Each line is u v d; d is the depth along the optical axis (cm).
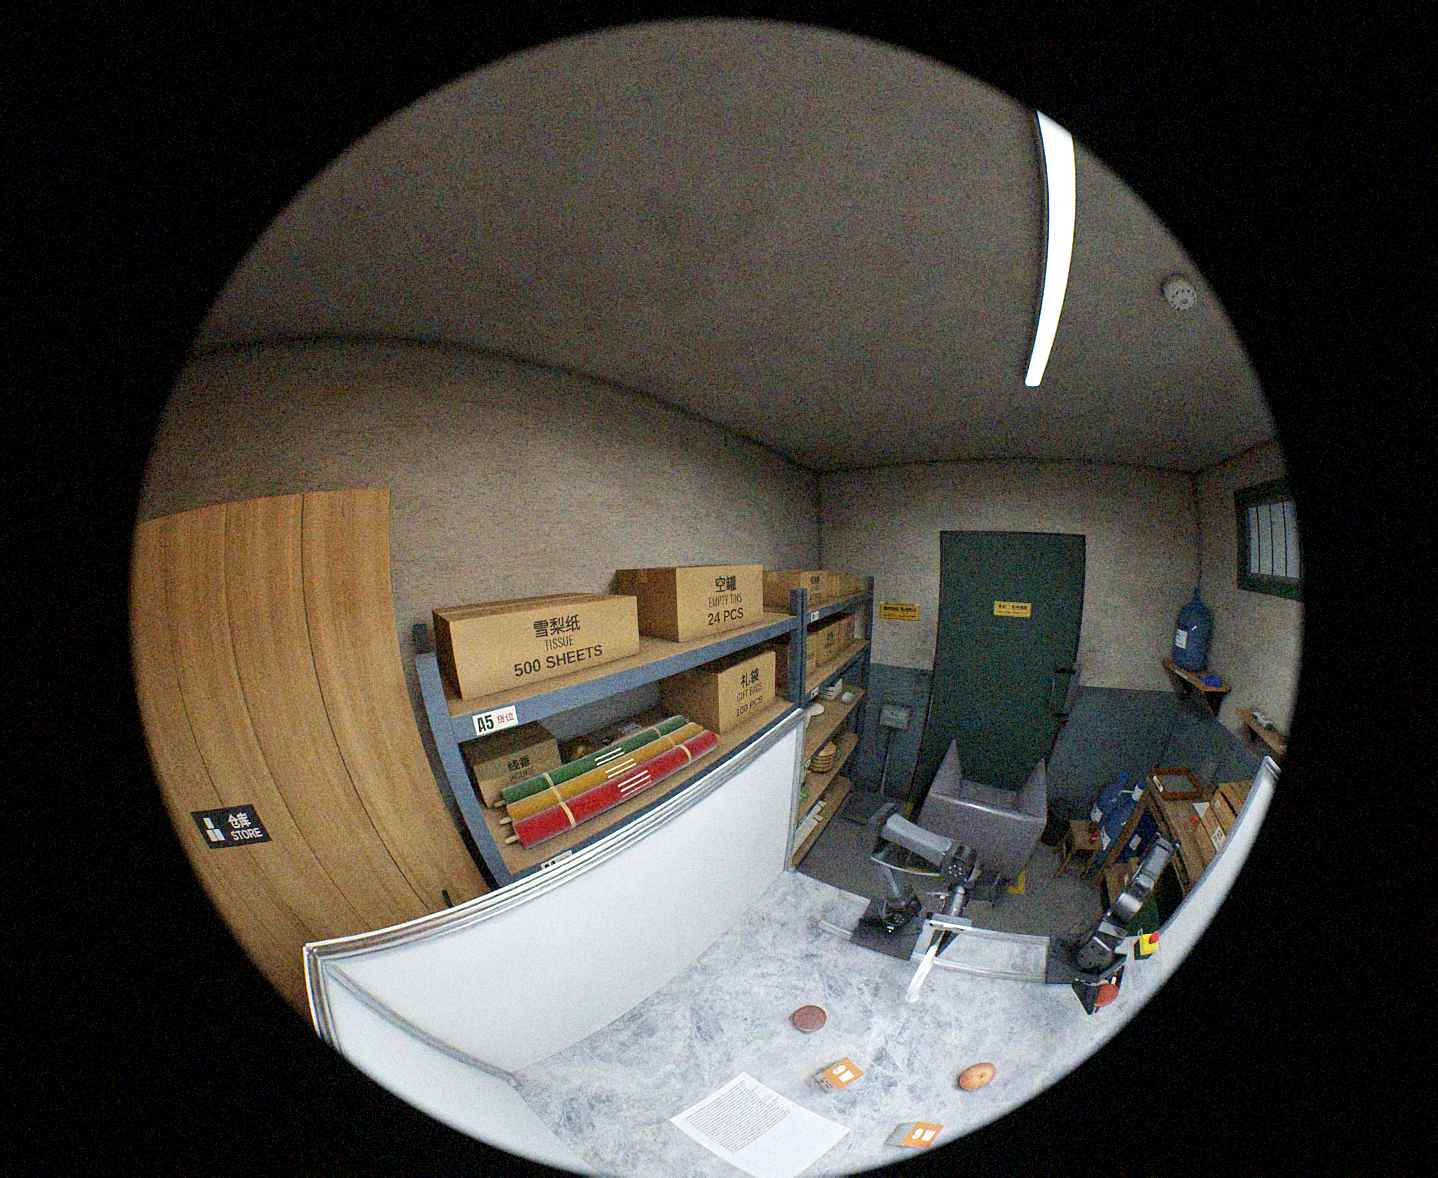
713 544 153.5
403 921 28.3
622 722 116.1
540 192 23.2
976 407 102.3
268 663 19.8
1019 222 17.1
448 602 71.7
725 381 108.0
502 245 33.0
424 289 34.9
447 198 15.5
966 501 176.0
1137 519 95.3
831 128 13.0
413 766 39.7
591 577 106.7
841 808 222.5
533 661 57.3
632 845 41.1
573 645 64.5
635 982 42.3
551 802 63.1
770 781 75.7
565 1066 19.4
